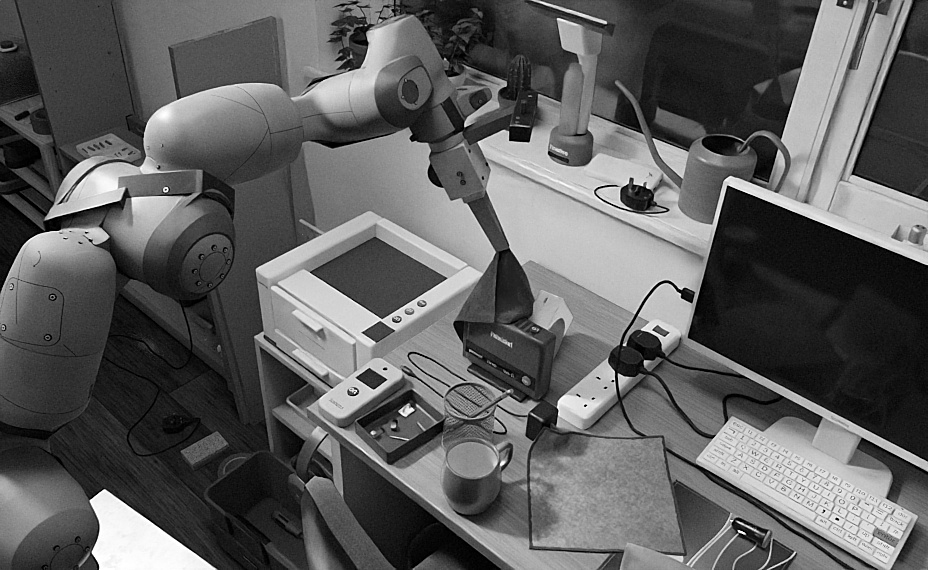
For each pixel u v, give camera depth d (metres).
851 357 1.193
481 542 1.198
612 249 1.627
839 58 1.349
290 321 1.758
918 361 1.127
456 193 1.295
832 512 1.228
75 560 0.862
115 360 2.542
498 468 1.198
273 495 2.134
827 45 1.353
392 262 1.868
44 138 2.647
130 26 2.556
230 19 2.174
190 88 1.909
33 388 0.835
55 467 0.902
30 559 0.829
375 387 1.404
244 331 2.220
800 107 1.426
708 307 1.326
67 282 0.818
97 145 2.576
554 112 1.794
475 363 1.477
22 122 2.728
